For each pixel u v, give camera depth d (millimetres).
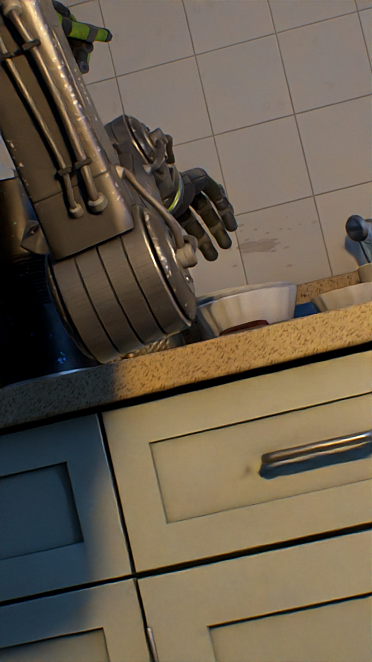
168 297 1141
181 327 1167
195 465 1568
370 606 1529
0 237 1631
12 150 1141
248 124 2182
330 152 2159
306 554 1535
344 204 2152
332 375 1539
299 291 2131
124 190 1163
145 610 1563
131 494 1573
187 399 1566
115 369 1554
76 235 1144
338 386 1538
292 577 1537
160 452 1575
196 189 1558
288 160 2169
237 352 1532
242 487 1558
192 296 1172
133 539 1571
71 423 1587
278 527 1544
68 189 1135
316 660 1537
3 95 1135
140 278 1136
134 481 1573
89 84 2227
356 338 1511
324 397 1540
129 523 1572
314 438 1546
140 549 1569
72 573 1581
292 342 1522
